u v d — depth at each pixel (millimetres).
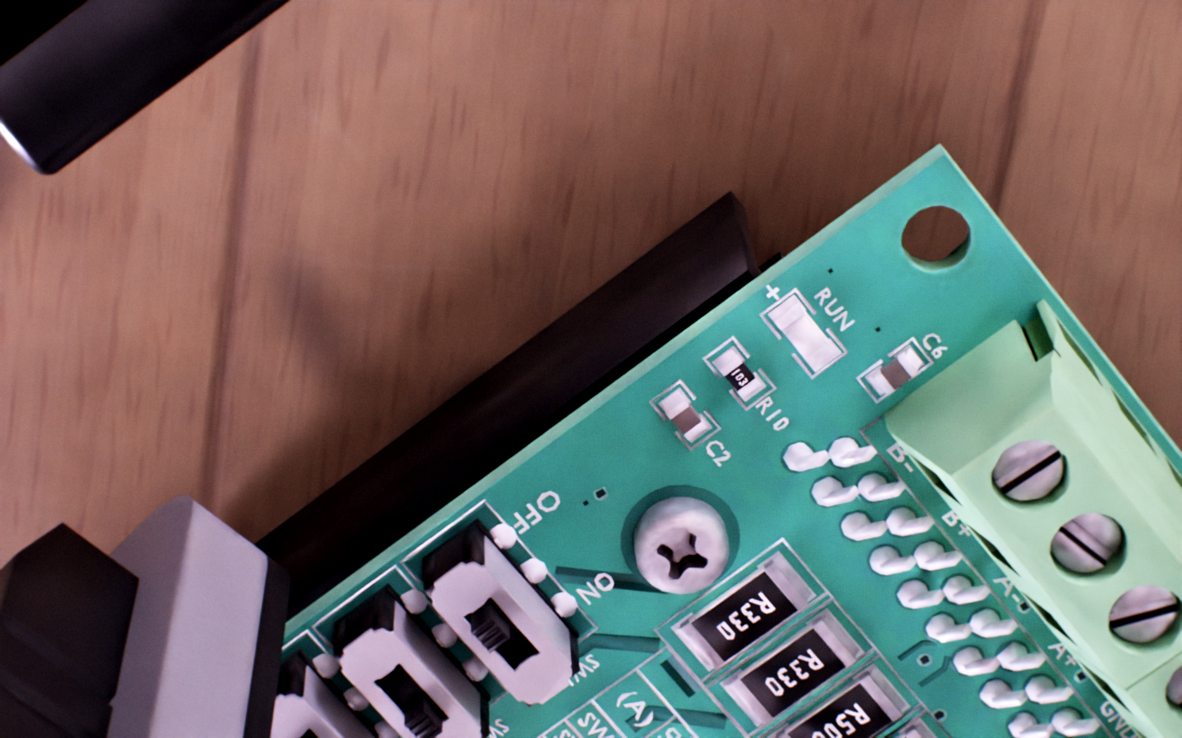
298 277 185
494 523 171
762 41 180
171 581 164
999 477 160
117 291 185
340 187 183
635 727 176
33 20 159
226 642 162
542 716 175
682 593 171
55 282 184
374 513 181
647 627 174
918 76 182
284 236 184
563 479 170
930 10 180
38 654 157
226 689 159
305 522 188
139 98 149
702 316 173
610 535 171
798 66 181
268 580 169
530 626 168
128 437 188
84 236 183
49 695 155
